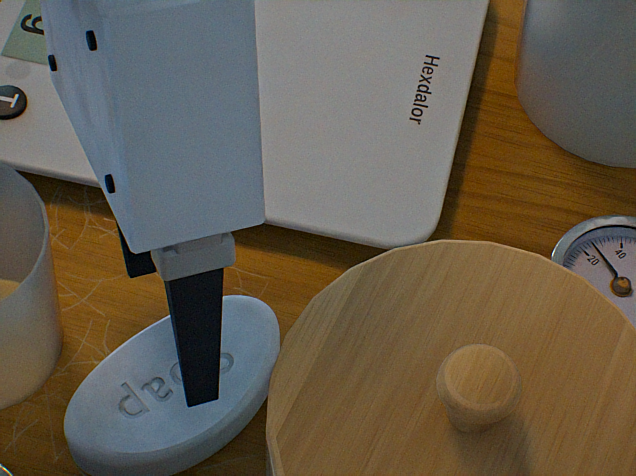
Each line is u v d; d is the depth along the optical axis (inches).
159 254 17.71
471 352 16.43
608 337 17.68
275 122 24.85
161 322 22.17
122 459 20.78
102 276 23.77
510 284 18.02
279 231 24.45
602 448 16.85
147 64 15.86
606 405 17.17
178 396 21.53
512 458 16.72
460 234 24.63
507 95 26.37
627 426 17.03
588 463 16.74
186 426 21.26
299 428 16.77
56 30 18.92
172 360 21.85
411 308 17.74
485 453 16.73
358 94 25.29
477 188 25.18
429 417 16.94
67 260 23.90
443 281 17.98
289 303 23.69
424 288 17.91
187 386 19.58
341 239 23.79
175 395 21.53
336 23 26.16
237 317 22.05
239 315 22.06
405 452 16.68
